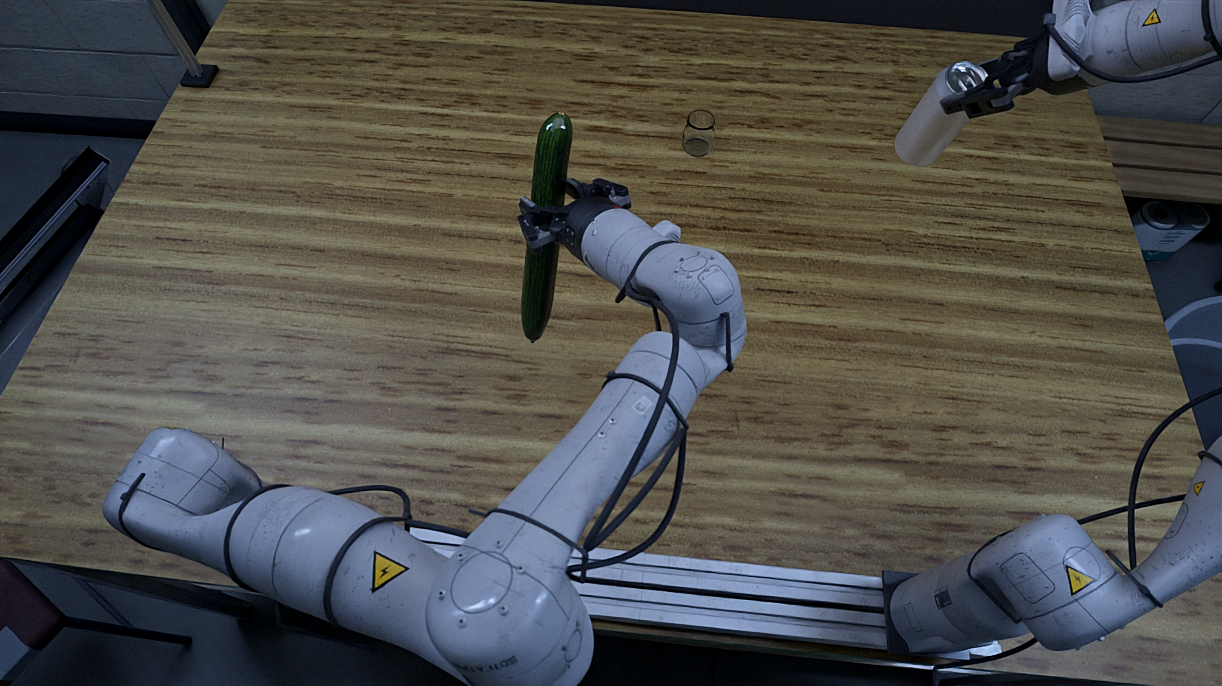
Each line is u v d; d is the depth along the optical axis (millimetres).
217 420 1049
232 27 1489
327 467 1013
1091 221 1234
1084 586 573
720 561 910
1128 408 1058
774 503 988
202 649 1737
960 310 1143
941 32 1481
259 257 1194
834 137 1330
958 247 1205
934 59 1439
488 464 1016
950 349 1108
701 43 1460
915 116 905
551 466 478
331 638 1030
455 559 438
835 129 1341
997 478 1005
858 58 1439
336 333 1122
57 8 2088
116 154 2548
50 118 2526
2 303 1930
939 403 1063
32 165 2524
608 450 483
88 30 2154
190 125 1347
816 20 1495
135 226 1227
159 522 584
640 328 1126
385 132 1336
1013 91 743
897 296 1156
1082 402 1063
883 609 892
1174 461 1017
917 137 916
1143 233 2189
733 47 1454
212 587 1586
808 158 1304
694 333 596
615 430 496
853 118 1355
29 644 1304
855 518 978
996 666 885
